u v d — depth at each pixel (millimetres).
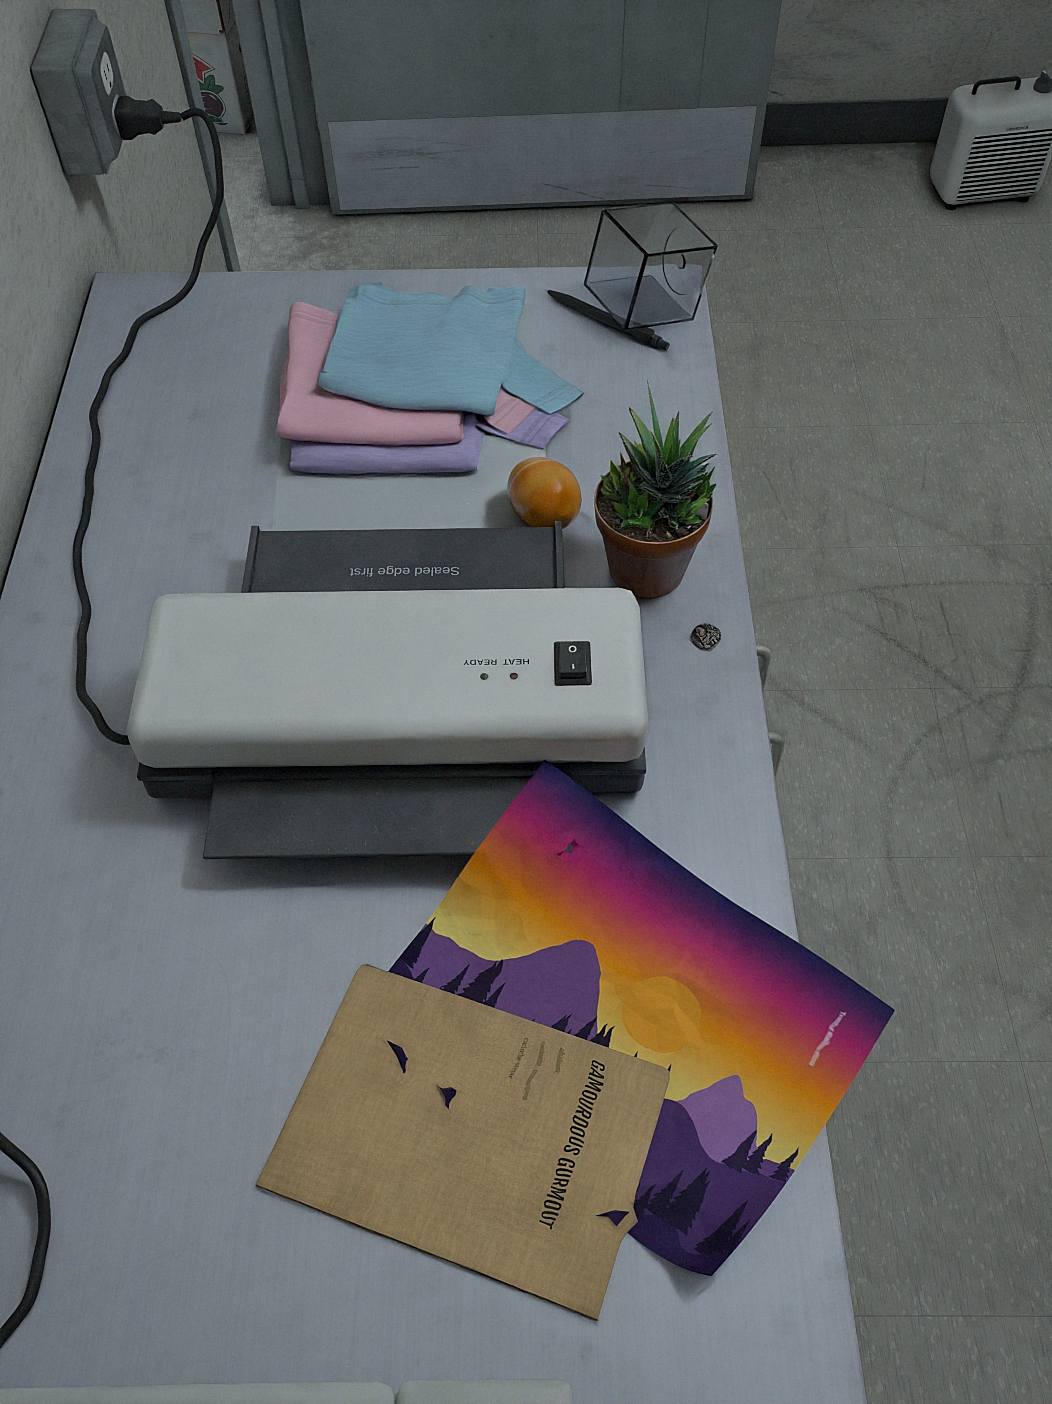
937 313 2630
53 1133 791
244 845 870
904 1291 1569
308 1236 754
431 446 1109
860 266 2723
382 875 890
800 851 1918
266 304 1252
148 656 898
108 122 1200
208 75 2939
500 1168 770
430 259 2760
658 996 835
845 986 841
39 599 1039
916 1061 1732
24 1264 748
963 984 1794
